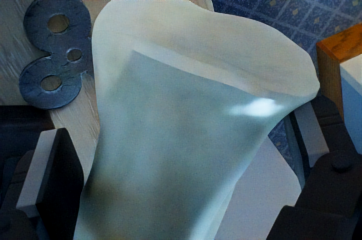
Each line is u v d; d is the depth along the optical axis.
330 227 0.114
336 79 1.648
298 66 0.159
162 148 0.149
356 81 1.542
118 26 0.149
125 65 0.146
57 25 0.466
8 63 0.471
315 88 0.150
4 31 0.454
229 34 0.168
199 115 0.142
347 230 0.120
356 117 1.656
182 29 0.160
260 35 0.170
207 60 0.138
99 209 0.170
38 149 0.171
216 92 0.137
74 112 0.524
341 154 0.137
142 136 0.150
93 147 0.557
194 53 0.140
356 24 1.671
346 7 1.619
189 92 0.139
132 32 0.145
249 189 1.368
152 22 0.154
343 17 1.638
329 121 0.159
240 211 1.277
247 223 1.252
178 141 0.148
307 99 0.147
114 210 0.164
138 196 0.158
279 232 0.116
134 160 0.155
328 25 1.636
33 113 0.493
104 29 0.150
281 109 0.144
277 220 0.119
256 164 1.480
